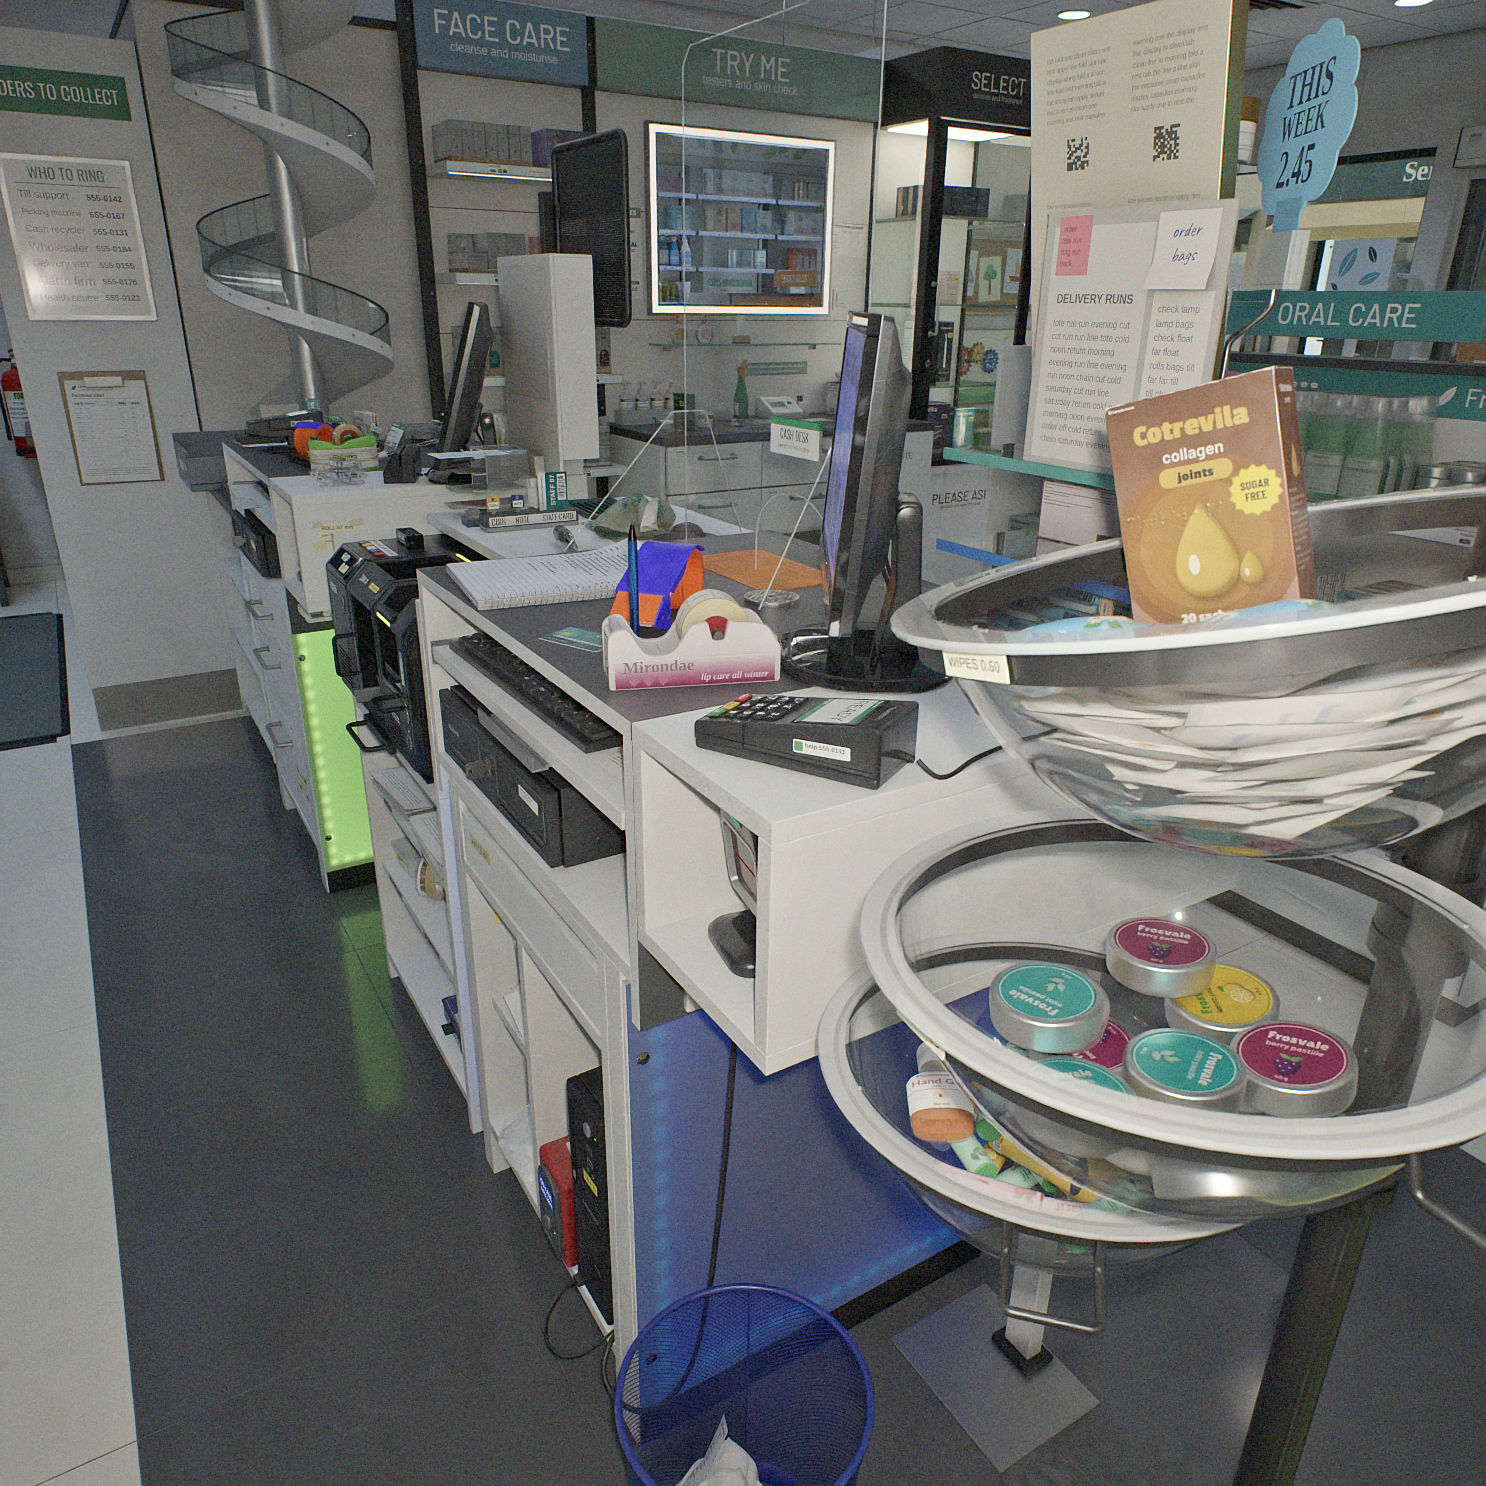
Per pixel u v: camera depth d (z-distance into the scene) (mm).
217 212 3217
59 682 4011
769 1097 1281
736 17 6307
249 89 2936
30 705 3778
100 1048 2083
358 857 2636
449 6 3278
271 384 3440
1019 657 418
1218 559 564
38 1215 1704
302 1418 1402
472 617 1319
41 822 2962
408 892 2092
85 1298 1565
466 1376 1460
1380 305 2359
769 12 6265
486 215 3582
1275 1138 427
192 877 2695
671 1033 1165
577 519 1956
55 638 4509
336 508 2079
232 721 3680
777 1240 1378
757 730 870
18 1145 1843
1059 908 1006
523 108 3534
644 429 3860
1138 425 573
